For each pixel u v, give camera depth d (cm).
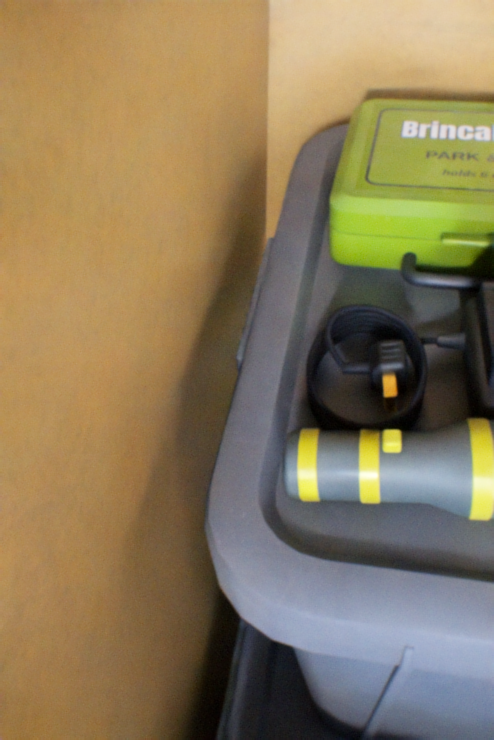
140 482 36.3
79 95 22.9
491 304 35.4
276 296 42.8
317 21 56.0
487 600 29.4
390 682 40.9
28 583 24.0
